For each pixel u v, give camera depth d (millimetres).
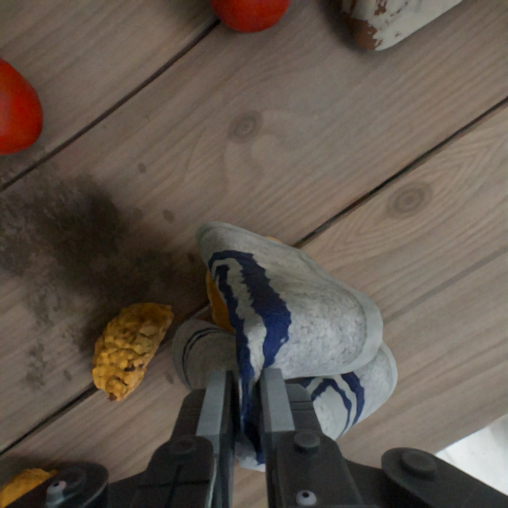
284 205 300
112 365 295
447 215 285
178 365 252
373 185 293
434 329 285
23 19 328
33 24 327
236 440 112
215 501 77
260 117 304
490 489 68
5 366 327
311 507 57
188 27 311
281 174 301
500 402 279
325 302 139
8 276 328
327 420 152
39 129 308
